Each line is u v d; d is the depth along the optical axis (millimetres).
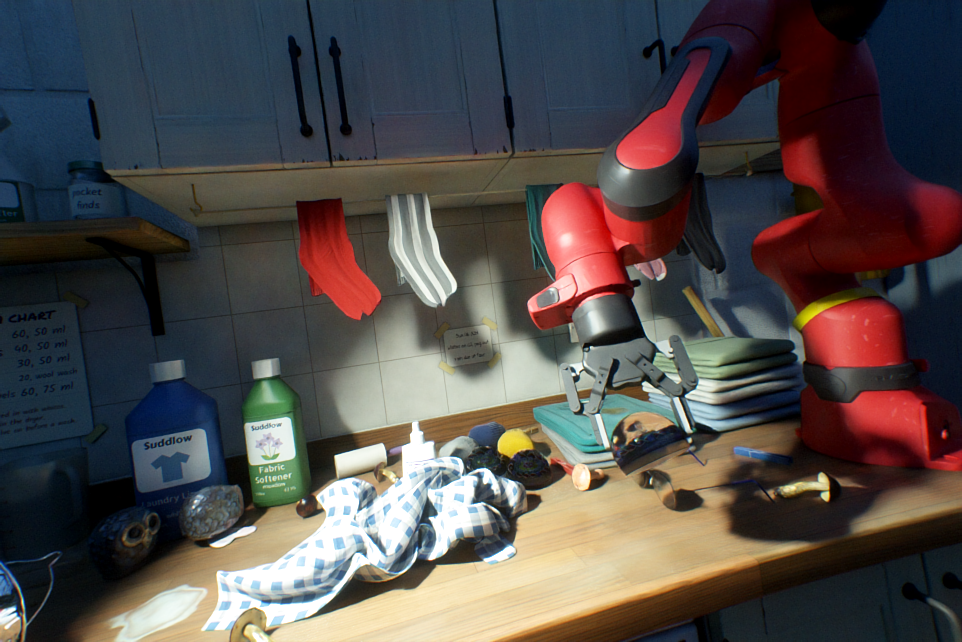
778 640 472
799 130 634
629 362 459
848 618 492
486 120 688
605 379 458
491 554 498
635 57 749
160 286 861
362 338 945
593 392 461
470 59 684
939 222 525
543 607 404
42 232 661
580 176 877
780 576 438
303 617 433
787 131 653
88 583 576
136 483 650
